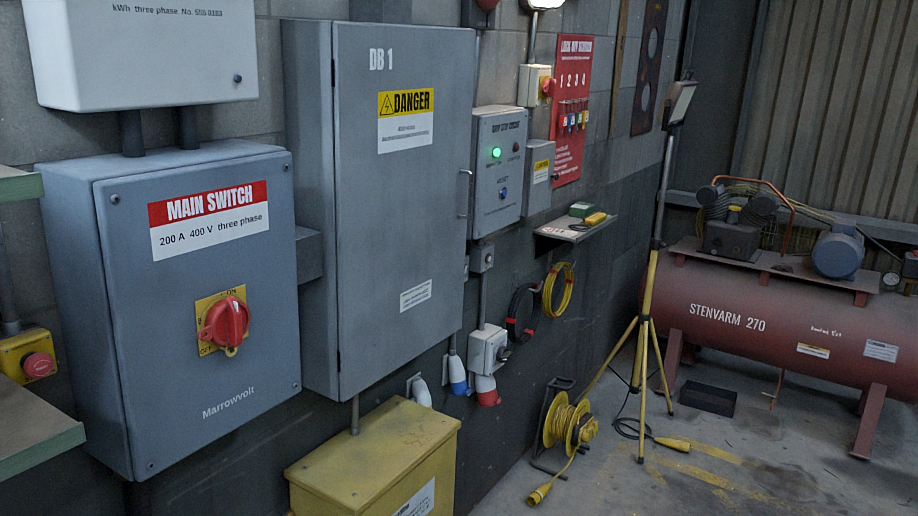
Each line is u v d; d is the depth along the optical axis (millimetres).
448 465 1765
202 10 1010
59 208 937
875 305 2882
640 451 2869
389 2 1382
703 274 3240
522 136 1962
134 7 920
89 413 1055
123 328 945
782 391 3529
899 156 3311
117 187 893
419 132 1483
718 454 2962
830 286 3015
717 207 3232
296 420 1564
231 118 1227
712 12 3509
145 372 991
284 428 1534
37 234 979
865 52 3282
